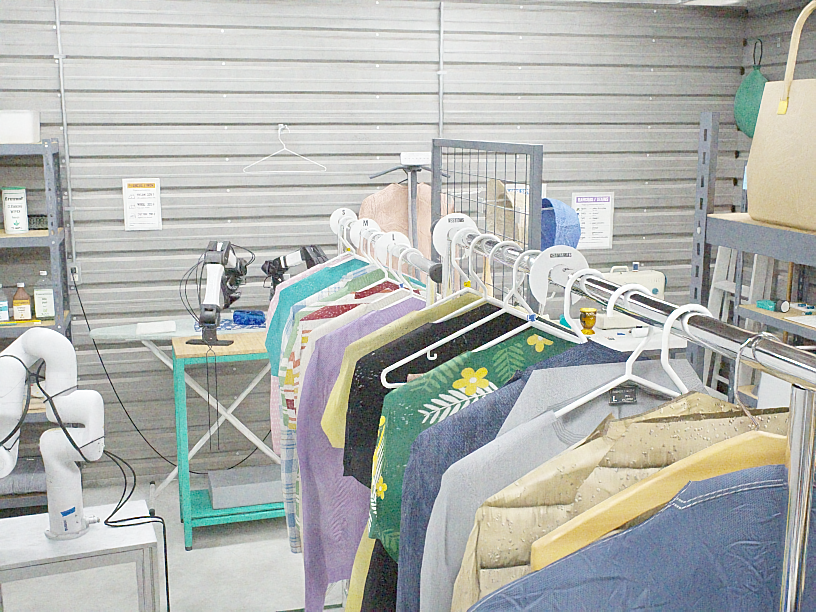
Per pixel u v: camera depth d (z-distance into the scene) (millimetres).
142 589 3012
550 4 4901
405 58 4758
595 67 5035
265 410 4920
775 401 1571
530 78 4938
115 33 4407
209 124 4595
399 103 4793
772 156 1429
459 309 1621
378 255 2346
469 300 1715
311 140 4720
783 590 843
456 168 4930
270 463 4983
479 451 1100
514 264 1404
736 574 892
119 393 4720
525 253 1403
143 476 4827
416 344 1602
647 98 5141
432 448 1209
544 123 5011
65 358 2671
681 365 1197
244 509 4130
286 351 2504
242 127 4643
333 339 2167
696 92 5185
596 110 5061
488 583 982
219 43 4526
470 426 1212
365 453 1612
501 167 4991
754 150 1485
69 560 2627
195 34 4499
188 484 4009
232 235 4710
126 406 4760
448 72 4825
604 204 5169
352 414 1600
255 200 4707
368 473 1619
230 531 4259
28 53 4329
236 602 3631
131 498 4632
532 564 854
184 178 4602
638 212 5255
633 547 863
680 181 5284
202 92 4560
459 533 1107
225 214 4683
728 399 4781
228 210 4683
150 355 4723
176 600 3646
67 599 3654
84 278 4576
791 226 1400
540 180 2294
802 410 809
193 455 4893
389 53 4734
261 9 4543
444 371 1399
